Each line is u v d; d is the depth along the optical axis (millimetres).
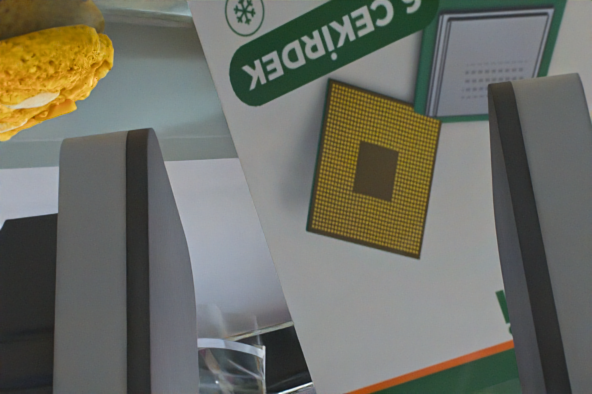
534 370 119
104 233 123
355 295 338
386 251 333
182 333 134
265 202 350
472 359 324
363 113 332
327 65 336
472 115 317
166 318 126
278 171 347
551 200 120
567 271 116
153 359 117
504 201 128
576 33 303
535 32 308
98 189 125
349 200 337
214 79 354
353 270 338
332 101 336
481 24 314
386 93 328
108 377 115
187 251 144
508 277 135
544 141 123
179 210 700
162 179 133
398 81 326
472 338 323
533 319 114
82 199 125
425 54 322
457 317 324
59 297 120
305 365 702
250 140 350
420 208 327
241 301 720
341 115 335
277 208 348
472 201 319
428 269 327
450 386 327
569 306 114
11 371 121
